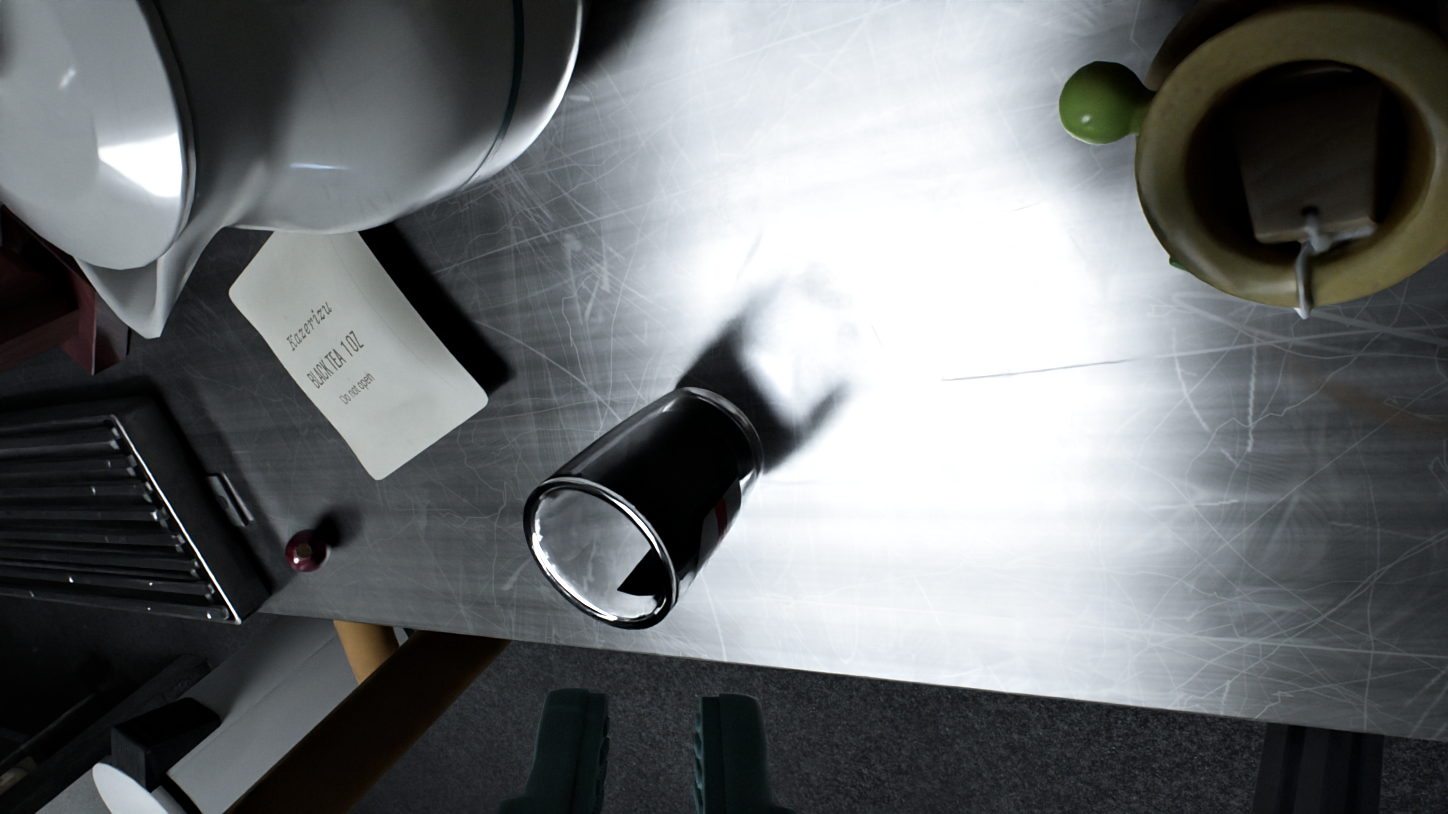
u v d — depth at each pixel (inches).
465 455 16.33
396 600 19.63
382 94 8.64
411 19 8.43
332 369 15.54
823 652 14.35
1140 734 58.47
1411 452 9.22
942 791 69.11
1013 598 12.24
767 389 12.60
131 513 21.26
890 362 11.52
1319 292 7.52
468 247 14.03
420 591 19.03
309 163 8.86
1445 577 9.59
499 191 13.25
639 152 11.86
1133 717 58.14
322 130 8.64
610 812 92.59
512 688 90.80
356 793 39.03
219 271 17.31
